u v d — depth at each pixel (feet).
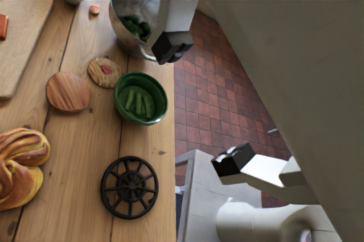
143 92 1.852
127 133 1.776
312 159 0.198
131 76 1.728
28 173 1.168
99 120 1.673
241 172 0.305
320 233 1.470
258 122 8.548
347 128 0.170
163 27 0.317
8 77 1.349
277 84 0.197
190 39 0.352
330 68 0.165
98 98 1.735
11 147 1.180
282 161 0.313
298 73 0.182
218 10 0.216
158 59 0.352
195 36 8.115
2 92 1.302
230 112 7.676
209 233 2.163
